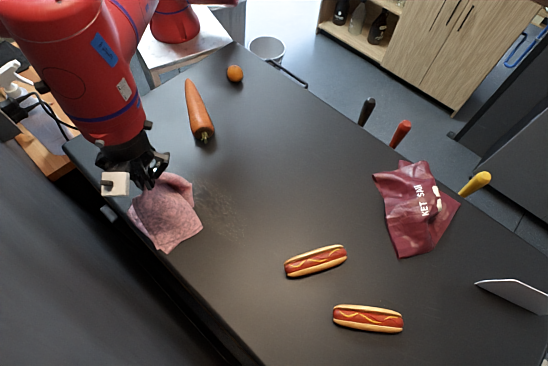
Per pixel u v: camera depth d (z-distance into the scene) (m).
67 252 0.480
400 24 2.148
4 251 0.292
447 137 2.259
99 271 0.565
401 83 2.510
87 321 0.331
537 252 0.746
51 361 0.218
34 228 0.431
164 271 1.689
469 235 0.759
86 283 0.438
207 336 1.269
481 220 0.781
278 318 0.645
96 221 1.170
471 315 0.667
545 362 0.797
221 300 0.657
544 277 0.717
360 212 0.774
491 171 1.881
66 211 0.768
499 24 1.749
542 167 1.650
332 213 0.769
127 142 0.452
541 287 0.705
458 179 2.085
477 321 0.662
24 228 0.394
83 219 0.915
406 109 2.372
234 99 0.935
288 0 2.994
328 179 0.816
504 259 0.733
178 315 1.047
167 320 0.777
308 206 0.775
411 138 2.236
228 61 1.016
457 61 2.041
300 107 0.934
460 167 2.134
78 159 0.805
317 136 0.883
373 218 0.768
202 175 0.802
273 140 0.868
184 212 0.690
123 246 1.305
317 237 0.737
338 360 0.613
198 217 0.745
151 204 0.618
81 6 0.292
